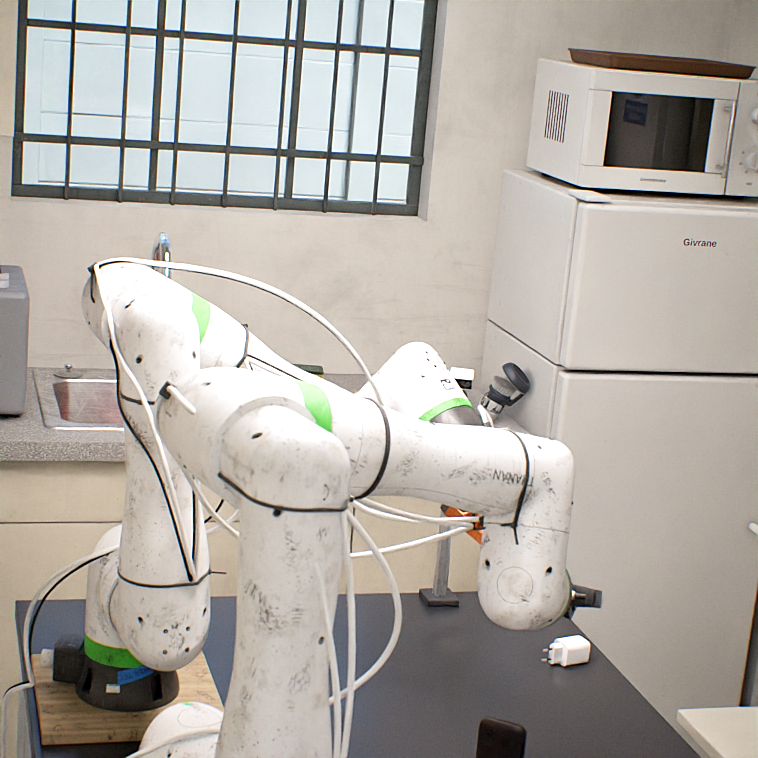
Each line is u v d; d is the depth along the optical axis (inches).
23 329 127.06
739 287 135.62
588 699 99.47
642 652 142.56
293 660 59.94
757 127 138.21
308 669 60.34
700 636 143.75
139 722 89.57
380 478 68.18
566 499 73.79
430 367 91.42
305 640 59.88
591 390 134.45
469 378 108.77
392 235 151.71
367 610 110.43
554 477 73.32
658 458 137.85
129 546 82.51
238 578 60.45
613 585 139.97
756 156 137.94
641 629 141.91
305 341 152.17
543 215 138.99
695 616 143.05
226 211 147.21
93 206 143.58
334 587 60.23
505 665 103.41
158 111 146.18
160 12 143.94
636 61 135.62
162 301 79.59
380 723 93.68
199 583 83.42
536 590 72.51
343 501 59.38
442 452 70.25
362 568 135.45
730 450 139.54
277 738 60.39
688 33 154.30
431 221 152.37
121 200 146.49
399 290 153.33
